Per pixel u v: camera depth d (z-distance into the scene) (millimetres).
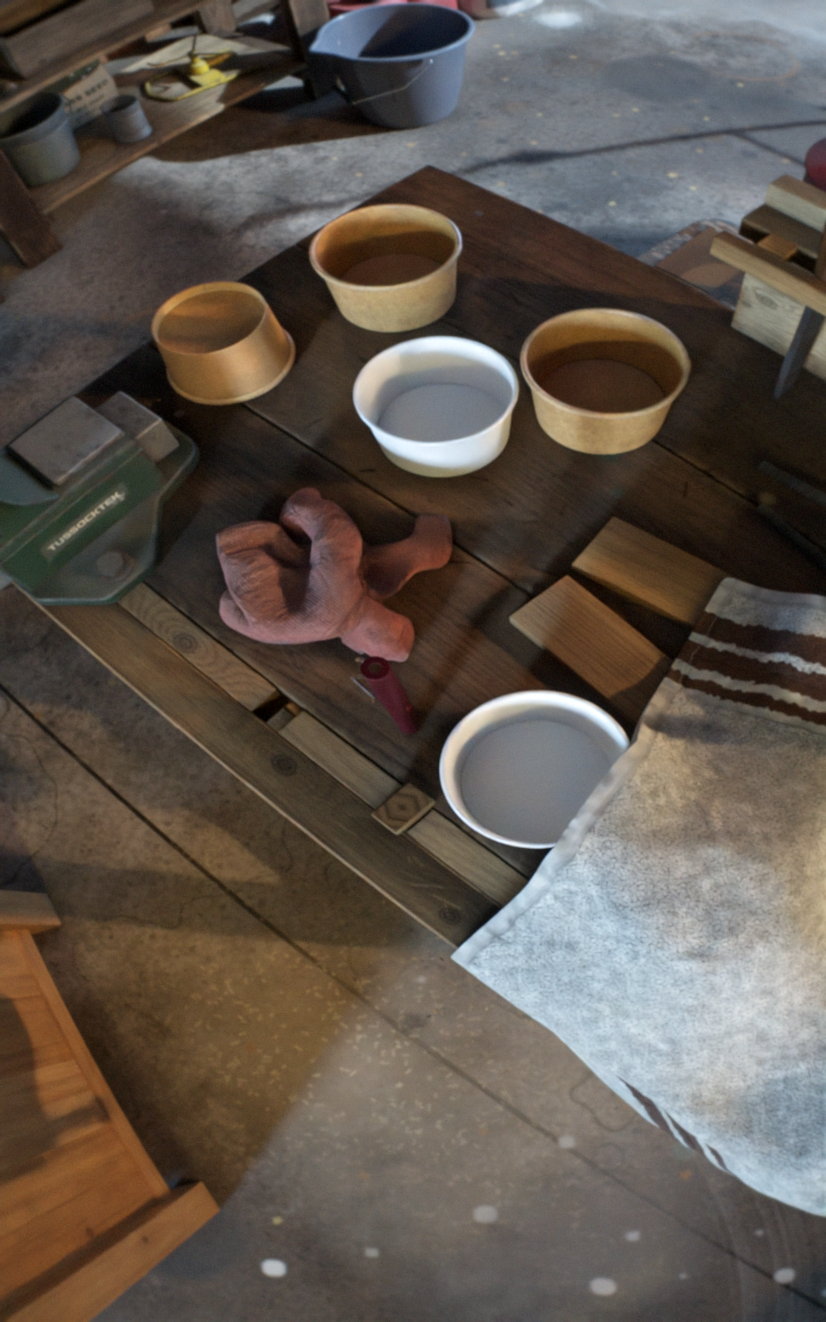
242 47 1858
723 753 542
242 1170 1289
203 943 1400
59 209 1895
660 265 1173
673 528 619
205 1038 1356
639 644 585
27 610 1586
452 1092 1308
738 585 586
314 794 585
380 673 457
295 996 1367
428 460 613
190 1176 1289
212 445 663
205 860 1438
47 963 1405
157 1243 1039
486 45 1984
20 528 565
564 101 1887
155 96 1802
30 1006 1233
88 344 1752
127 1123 1254
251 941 1397
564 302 680
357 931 1391
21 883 1446
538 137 1848
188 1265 1240
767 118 1839
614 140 1832
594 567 602
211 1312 1211
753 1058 505
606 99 1883
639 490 628
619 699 576
